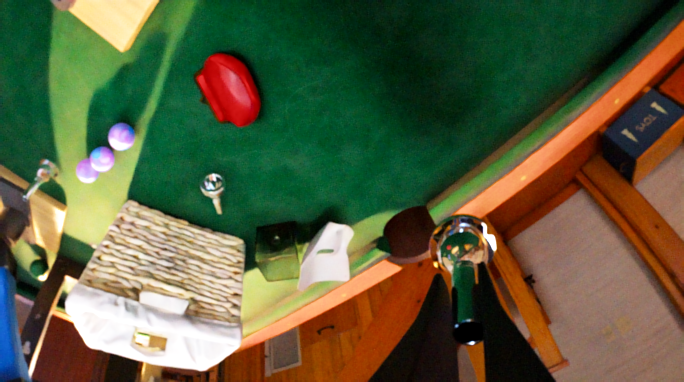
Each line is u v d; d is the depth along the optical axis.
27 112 0.228
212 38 0.245
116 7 0.182
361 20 0.259
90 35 0.201
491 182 0.418
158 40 0.231
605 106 0.323
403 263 0.558
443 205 0.446
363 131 0.365
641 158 1.131
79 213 0.375
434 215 0.459
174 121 0.304
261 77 0.289
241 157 0.363
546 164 0.404
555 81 0.335
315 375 1.782
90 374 1.726
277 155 0.371
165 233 0.387
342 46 0.278
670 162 1.190
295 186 0.418
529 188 1.785
